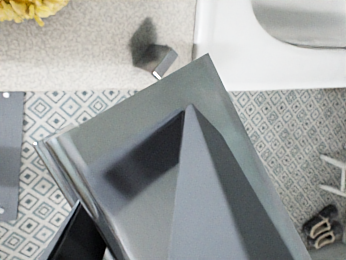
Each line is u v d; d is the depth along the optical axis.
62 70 0.363
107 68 0.384
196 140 0.069
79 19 0.357
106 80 0.388
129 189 0.083
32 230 1.280
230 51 0.449
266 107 1.648
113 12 0.370
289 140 1.790
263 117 1.658
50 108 1.180
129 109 0.087
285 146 1.789
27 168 1.205
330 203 2.112
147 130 0.089
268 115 1.670
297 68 0.514
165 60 0.352
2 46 0.333
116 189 0.081
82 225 0.099
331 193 2.088
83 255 0.092
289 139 1.788
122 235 0.081
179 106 0.096
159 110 0.092
